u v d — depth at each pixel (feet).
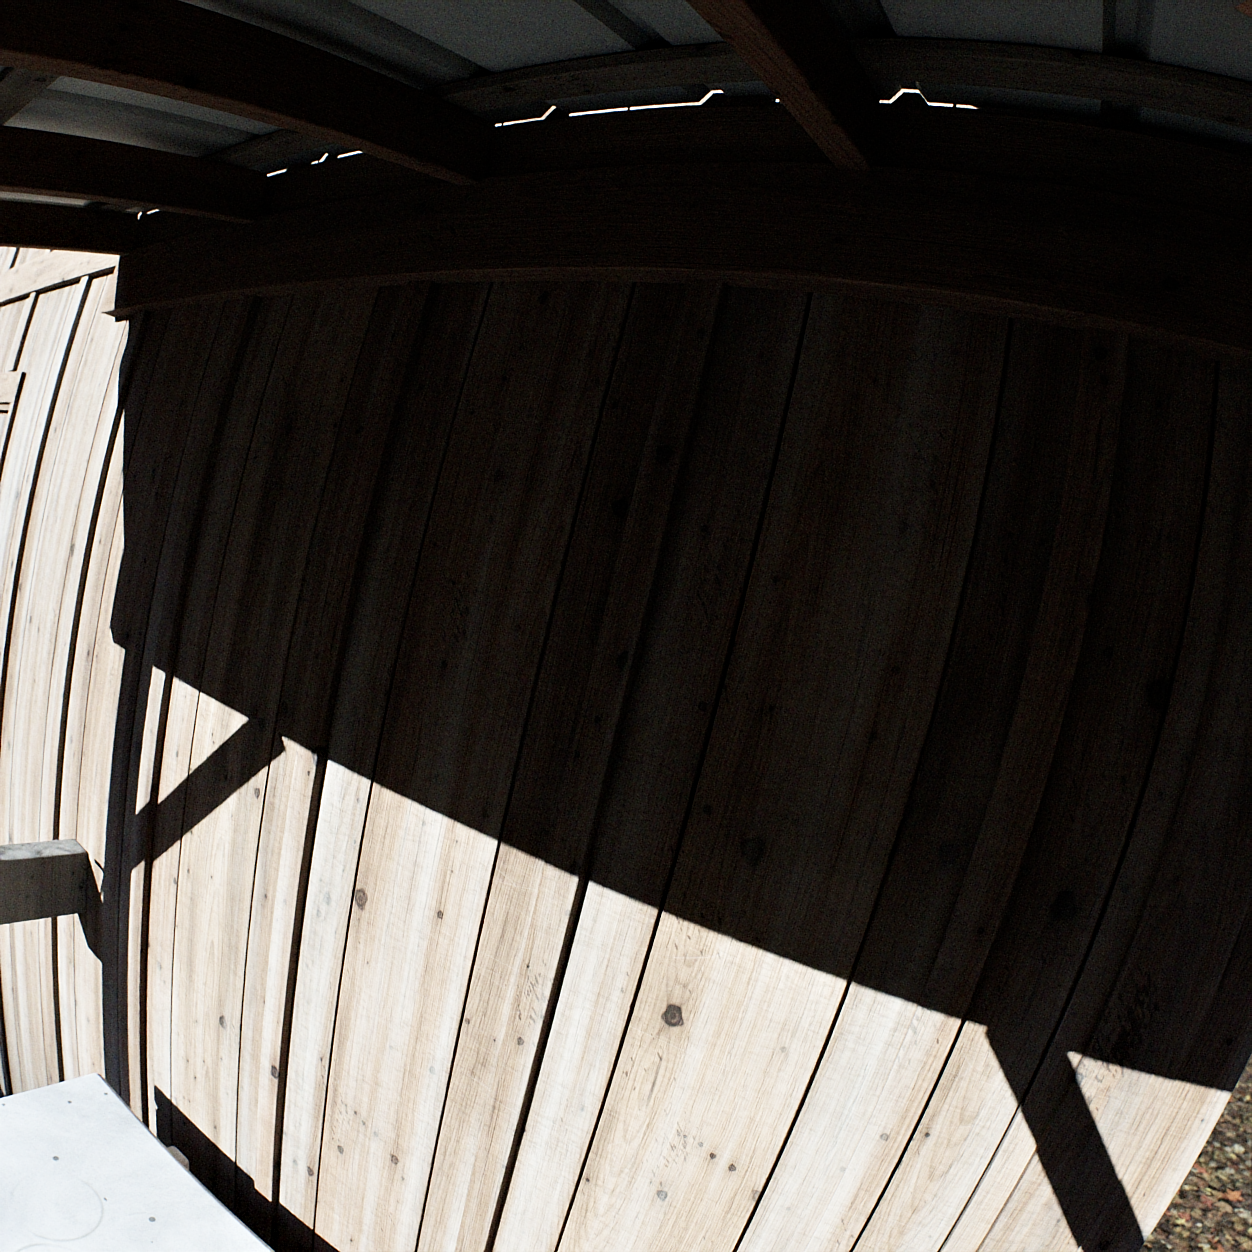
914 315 2.303
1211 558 1.867
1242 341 1.716
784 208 2.385
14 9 1.241
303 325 3.624
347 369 3.436
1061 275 1.974
